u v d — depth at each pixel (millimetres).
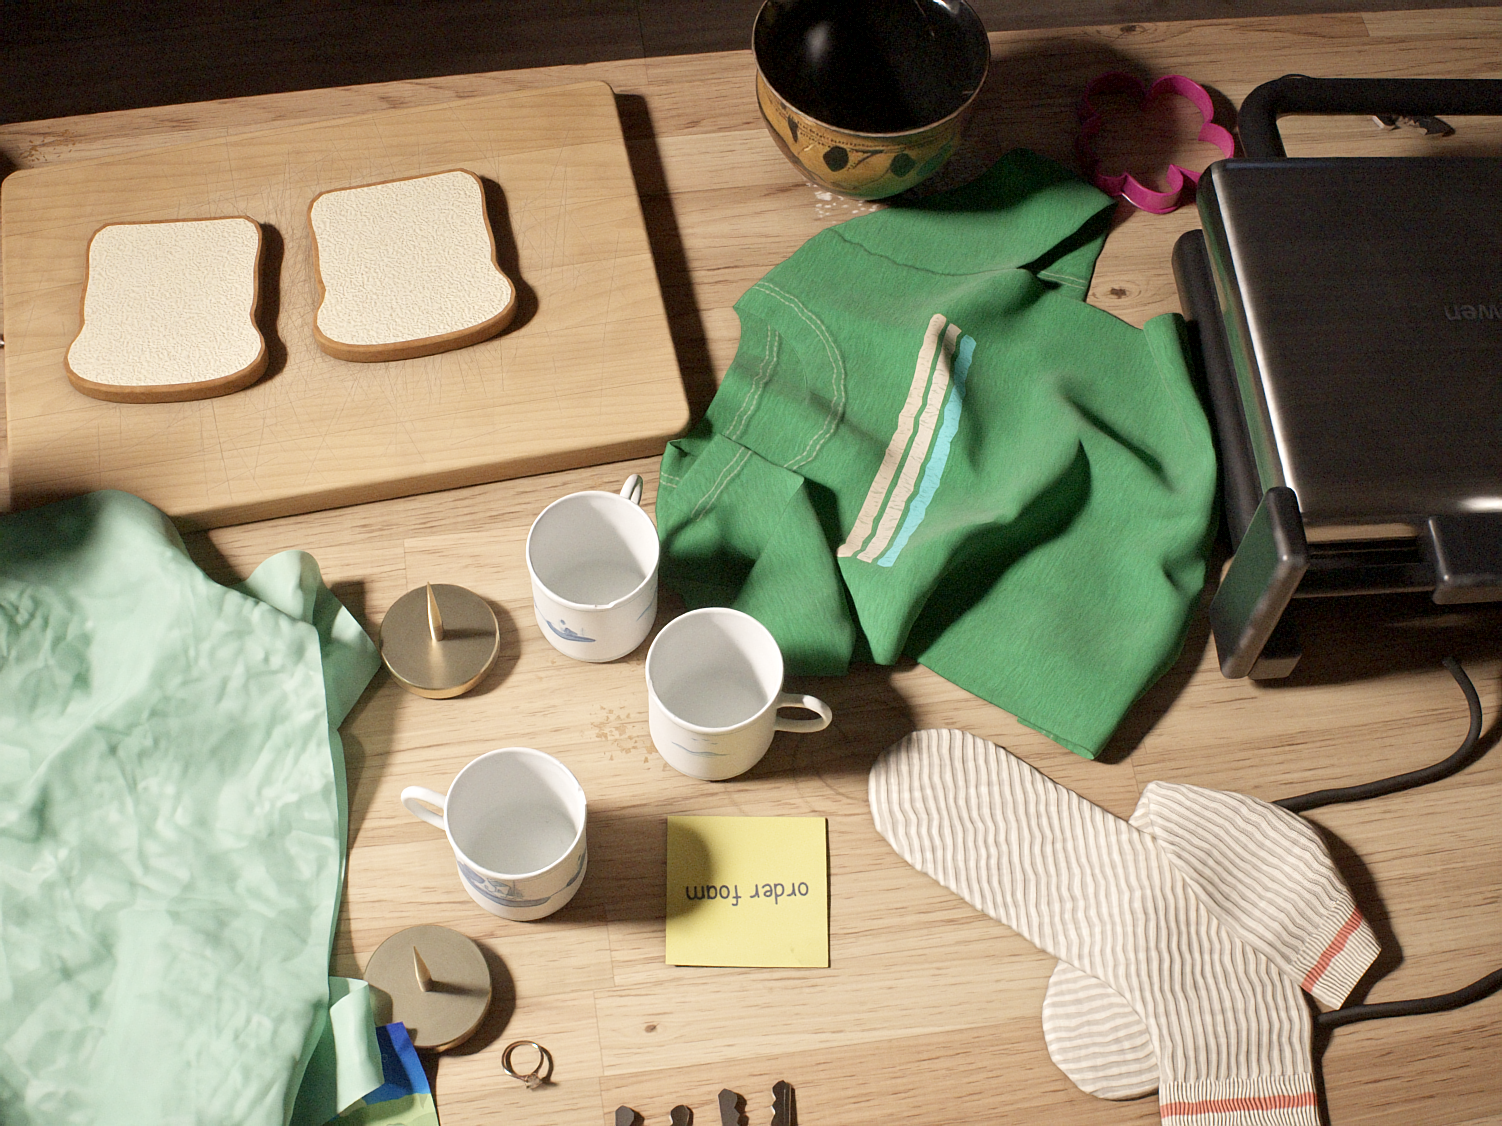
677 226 1195
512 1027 961
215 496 1069
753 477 1106
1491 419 1022
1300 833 1002
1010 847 1011
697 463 1108
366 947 977
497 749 1030
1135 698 1040
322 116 1226
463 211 1150
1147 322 1116
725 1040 962
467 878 962
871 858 1010
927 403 1127
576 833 1003
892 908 998
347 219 1145
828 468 1111
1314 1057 967
